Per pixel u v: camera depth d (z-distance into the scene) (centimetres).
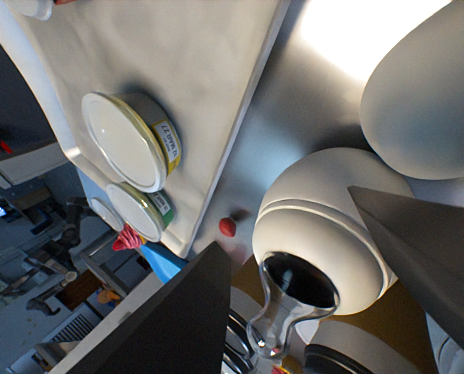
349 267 10.5
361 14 12.5
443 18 10.5
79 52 28.7
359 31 12.9
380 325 15.4
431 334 22.5
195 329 6.1
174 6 17.9
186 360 5.6
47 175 558.9
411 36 11.2
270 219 12.6
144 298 190.3
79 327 332.2
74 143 48.2
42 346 195.6
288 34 14.8
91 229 471.9
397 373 13.9
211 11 16.5
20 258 674.2
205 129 23.6
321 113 16.4
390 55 11.7
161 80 23.2
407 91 9.6
